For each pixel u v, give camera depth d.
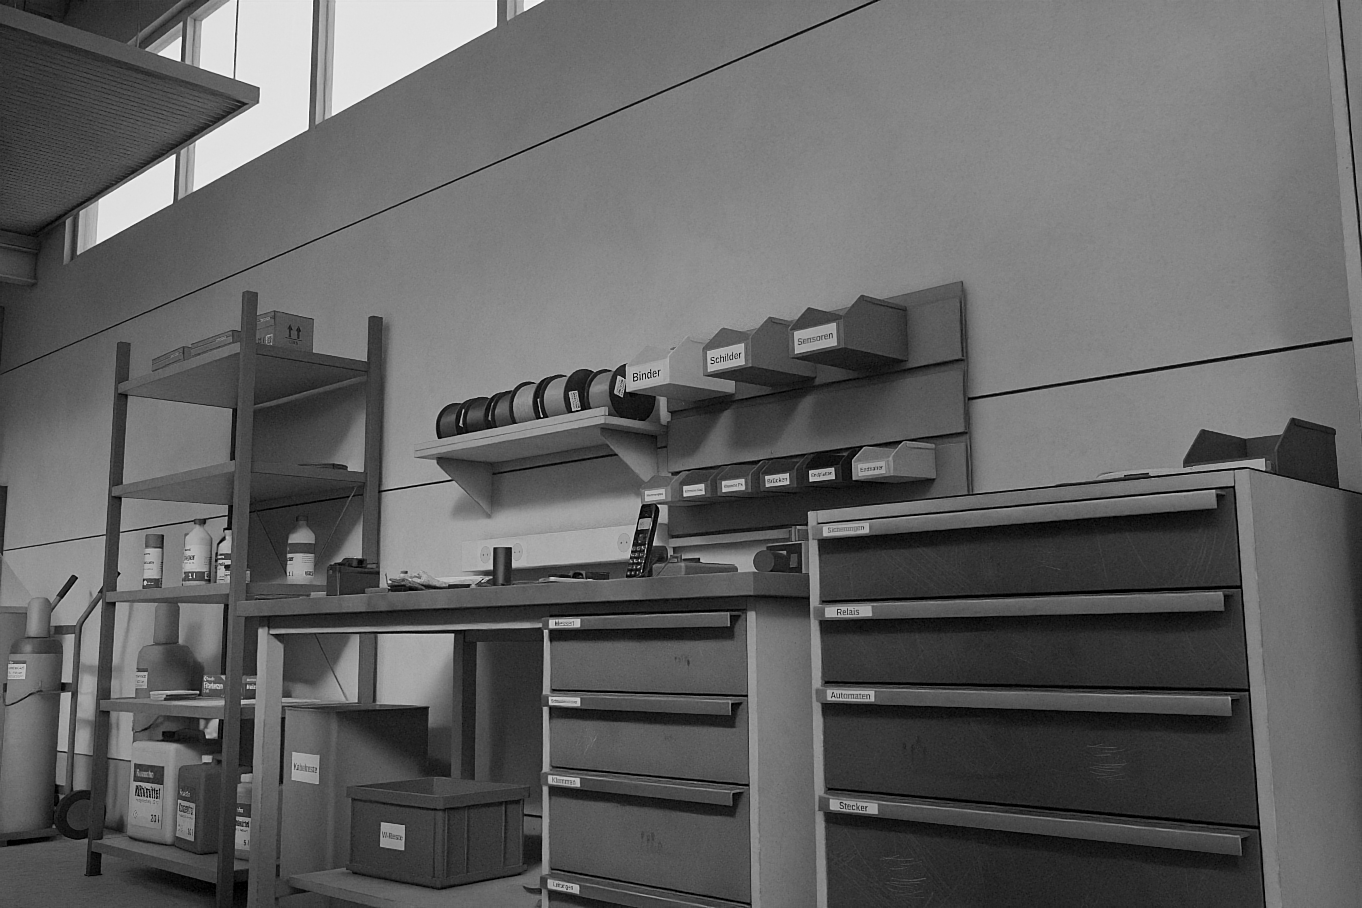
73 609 6.159
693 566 2.485
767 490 2.938
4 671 5.832
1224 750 1.632
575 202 3.816
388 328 4.463
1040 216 2.724
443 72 4.384
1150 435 2.506
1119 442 2.549
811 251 3.157
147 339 5.876
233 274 5.341
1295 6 2.394
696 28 3.526
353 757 3.699
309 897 3.673
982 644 1.889
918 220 2.943
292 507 4.801
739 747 2.181
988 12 2.867
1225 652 1.643
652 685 2.341
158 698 4.490
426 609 2.826
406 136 4.508
